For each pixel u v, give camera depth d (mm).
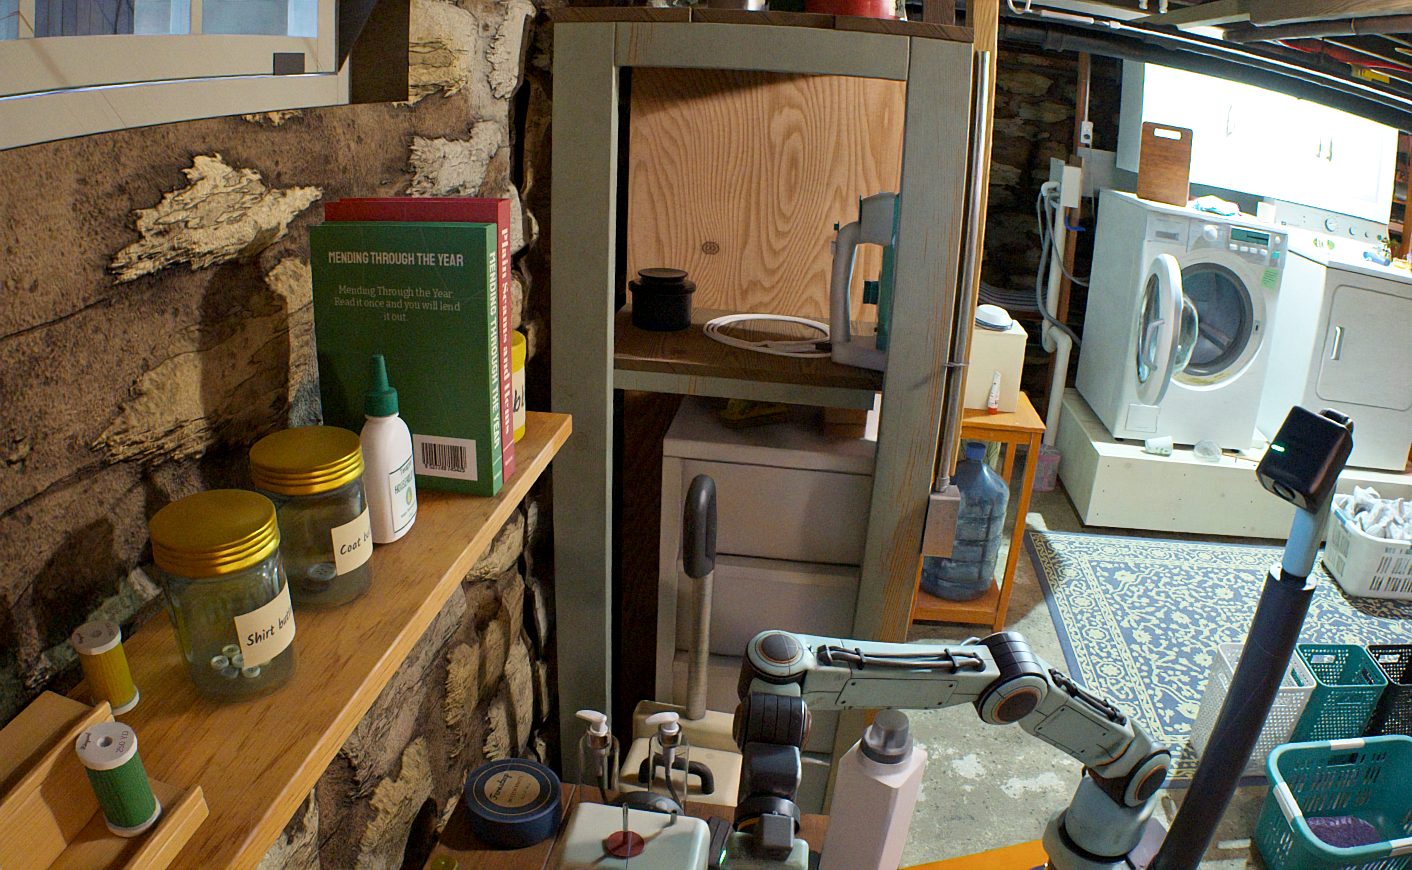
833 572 1506
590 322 1365
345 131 836
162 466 611
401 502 641
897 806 908
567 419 896
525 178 1352
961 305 1273
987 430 2629
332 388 718
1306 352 3240
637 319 1575
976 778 2200
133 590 572
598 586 1517
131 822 336
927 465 1350
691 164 1652
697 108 1614
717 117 1614
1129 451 3465
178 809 351
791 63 1189
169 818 345
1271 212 3144
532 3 1322
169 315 599
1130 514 3486
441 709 1215
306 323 776
